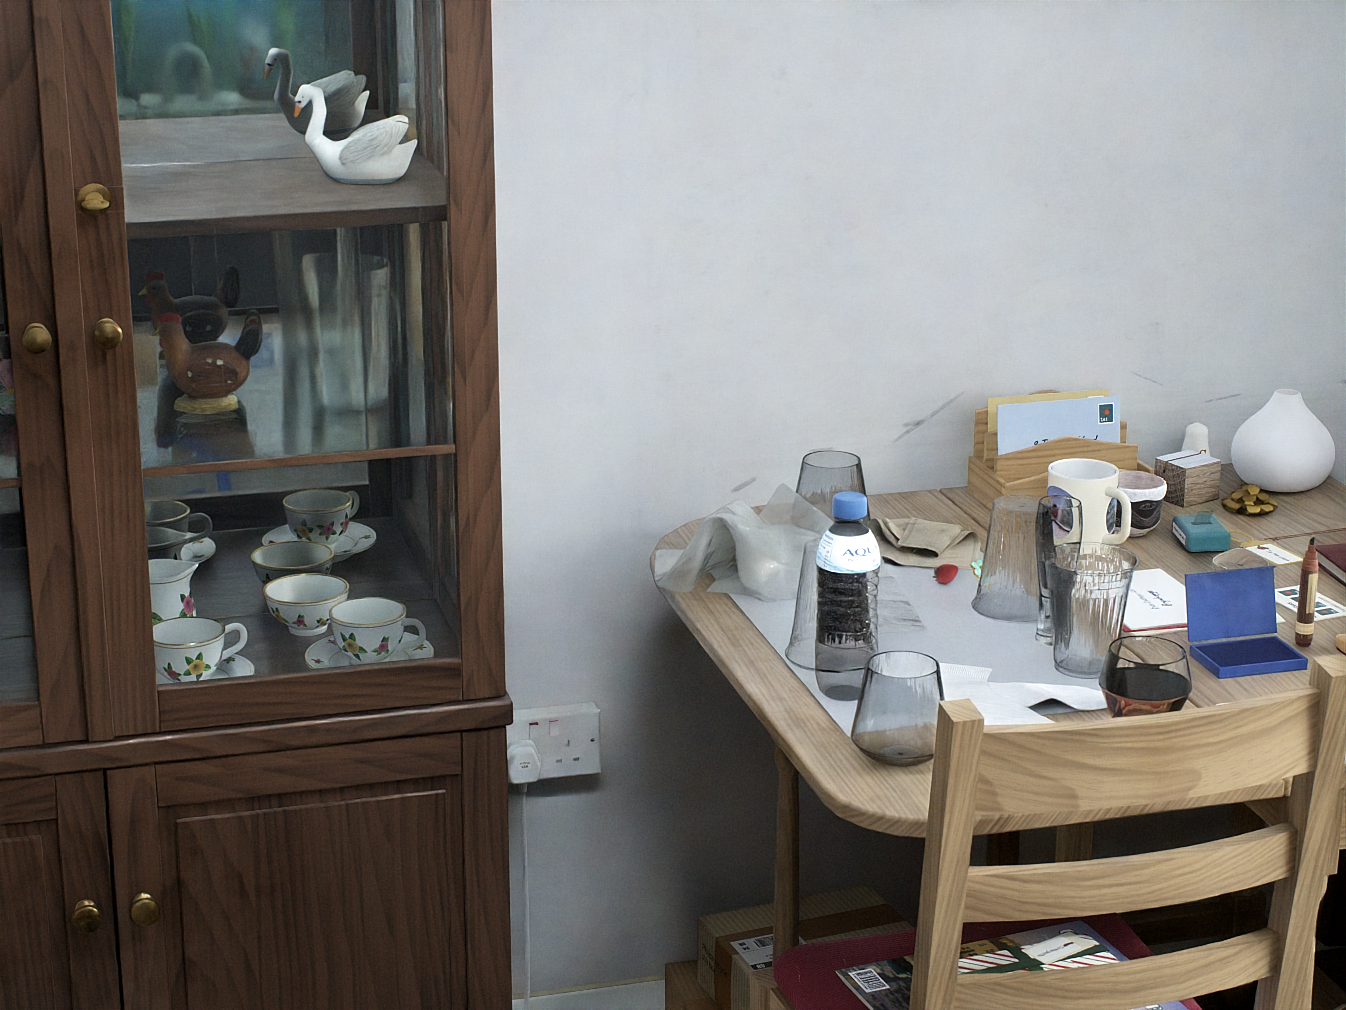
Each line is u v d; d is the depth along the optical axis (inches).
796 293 122.19
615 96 116.84
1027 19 121.05
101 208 97.21
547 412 120.66
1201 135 125.34
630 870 129.40
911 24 119.59
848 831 132.12
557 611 123.94
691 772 128.61
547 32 115.09
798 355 123.20
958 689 101.14
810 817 131.26
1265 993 93.29
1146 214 125.86
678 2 116.28
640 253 119.48
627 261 119.43
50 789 104.99
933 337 124.82
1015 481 121.60
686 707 127.41
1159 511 118.63
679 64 117.19
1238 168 126.43
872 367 124.44
